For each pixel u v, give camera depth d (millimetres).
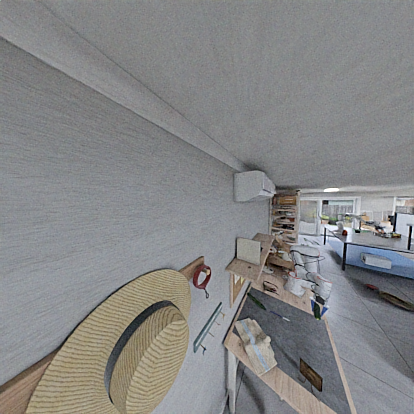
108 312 253
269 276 1418
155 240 364
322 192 4364
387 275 2211
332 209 7019
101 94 251
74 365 206
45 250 199
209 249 619
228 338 788
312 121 402
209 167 596
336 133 477
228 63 229
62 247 214
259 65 233
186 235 475
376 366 1014
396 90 289
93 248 248
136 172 313
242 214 1048
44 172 196
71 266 223
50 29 177
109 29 182
